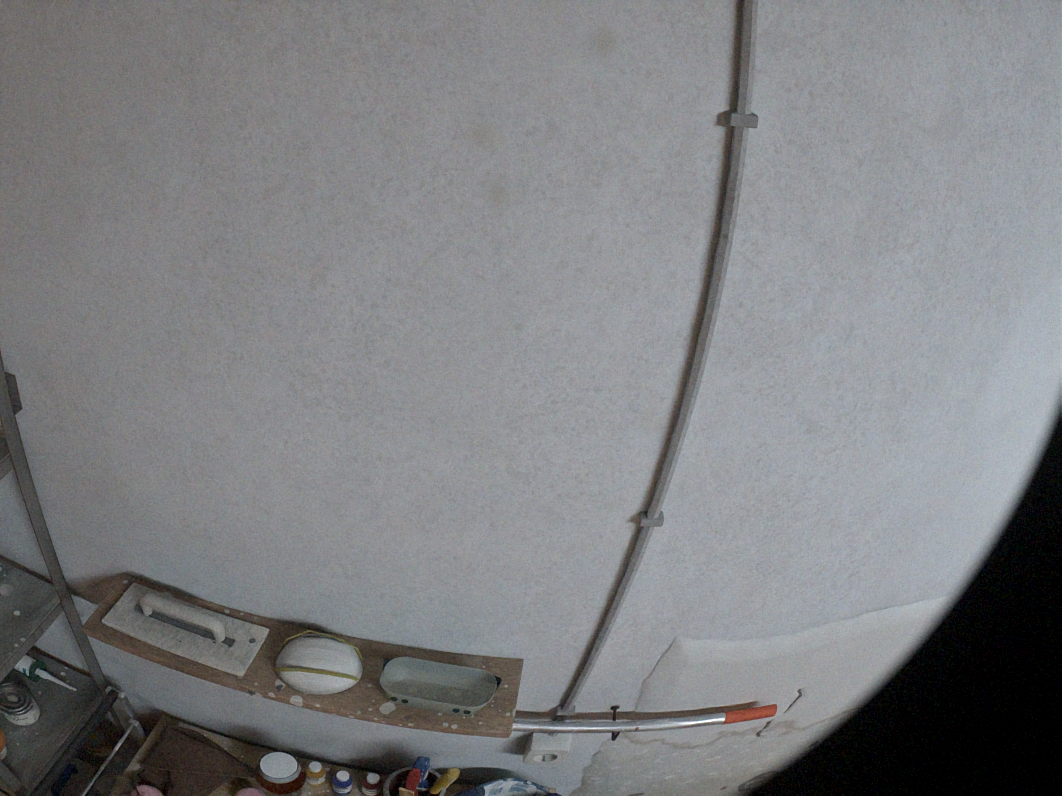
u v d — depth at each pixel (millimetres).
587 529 711
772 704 642
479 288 690
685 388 644
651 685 729
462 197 677
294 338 758
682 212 620
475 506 742
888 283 564
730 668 682
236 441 812
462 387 716
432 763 893
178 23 722
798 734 670
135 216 783
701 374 628
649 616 713
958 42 496
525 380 696
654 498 667
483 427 719
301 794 851
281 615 870
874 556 606
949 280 537
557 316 674
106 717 1148
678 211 621
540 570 739
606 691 758
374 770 940
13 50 790
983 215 512
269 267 748
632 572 688
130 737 1023
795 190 583
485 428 719
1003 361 517
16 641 823
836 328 590
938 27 503
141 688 1049
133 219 785
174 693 1019
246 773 883
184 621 842
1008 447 519
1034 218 484
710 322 614
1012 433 516
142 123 757
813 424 612
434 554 773
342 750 940
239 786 860
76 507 936
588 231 650
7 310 879
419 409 735
